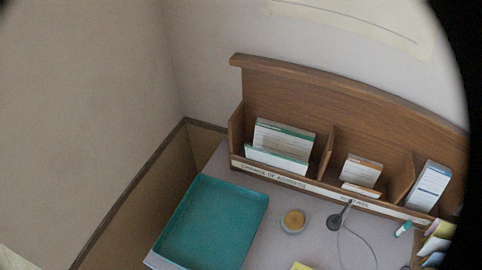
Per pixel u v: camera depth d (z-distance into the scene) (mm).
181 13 637
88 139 568
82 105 519
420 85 410
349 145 669
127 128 702
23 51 316
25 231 402
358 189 614
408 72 414
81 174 570
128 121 697
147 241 978
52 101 431
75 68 464
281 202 742
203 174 797
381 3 345
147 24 629
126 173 751
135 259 917
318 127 689
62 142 489
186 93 885
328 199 710
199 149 1110
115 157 685
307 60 569
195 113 942
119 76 606
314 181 685
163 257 608
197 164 1216
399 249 533
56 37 381
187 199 769
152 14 629
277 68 580
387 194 657
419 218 531
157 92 785
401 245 539
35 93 381
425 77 386
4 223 338
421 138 488
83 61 478
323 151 743
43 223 461
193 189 793
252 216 718
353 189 628
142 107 738
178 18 655
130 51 611
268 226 691
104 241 710
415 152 529
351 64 506
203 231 700
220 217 728
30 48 330
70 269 557
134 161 775
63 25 385
